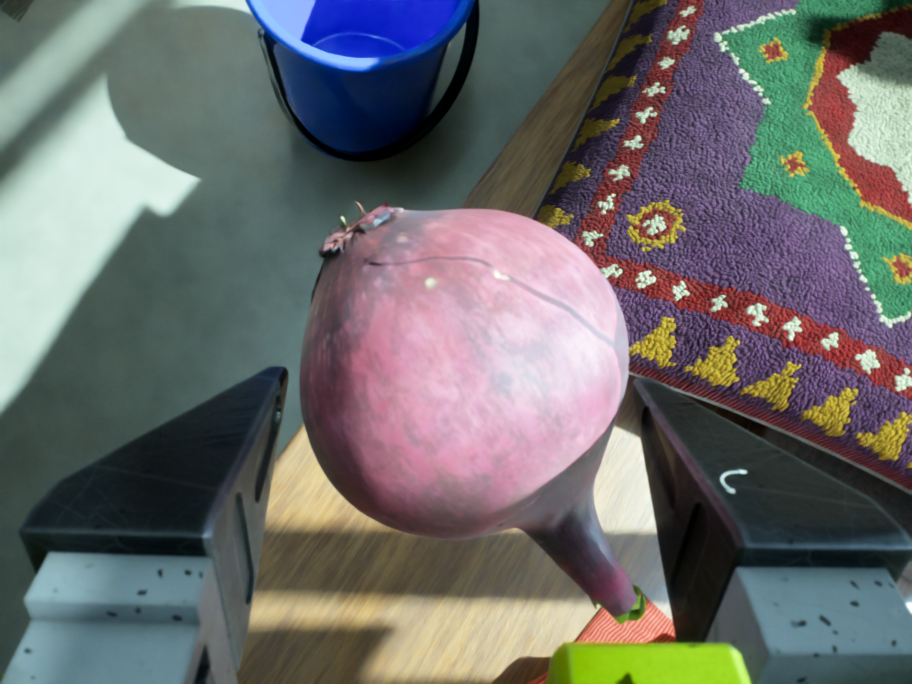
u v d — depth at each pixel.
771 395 0.364
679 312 0.360
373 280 0.141
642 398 0.153
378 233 0.152
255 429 0.131
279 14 0.984
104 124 1.043
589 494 0.163
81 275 0.985
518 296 0.135
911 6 0.401
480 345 0.131
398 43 1.124
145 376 0.963
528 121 0.473
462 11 0.848
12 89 1.039
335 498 0.400
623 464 0.424
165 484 0.111
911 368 0.348
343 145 1.029
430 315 0.132
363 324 0.137
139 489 0.110
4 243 0.983
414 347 0.131
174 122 1.057
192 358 0.976
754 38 0.387
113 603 0.096
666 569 0.135
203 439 0.125
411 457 0.133
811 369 0.352
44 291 0.974
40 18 1.072
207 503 0.107
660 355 0.370
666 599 0.408
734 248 0.352
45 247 0.988
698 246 0.355
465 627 0.391
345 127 0.977
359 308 0.139
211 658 0.104
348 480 0.143
